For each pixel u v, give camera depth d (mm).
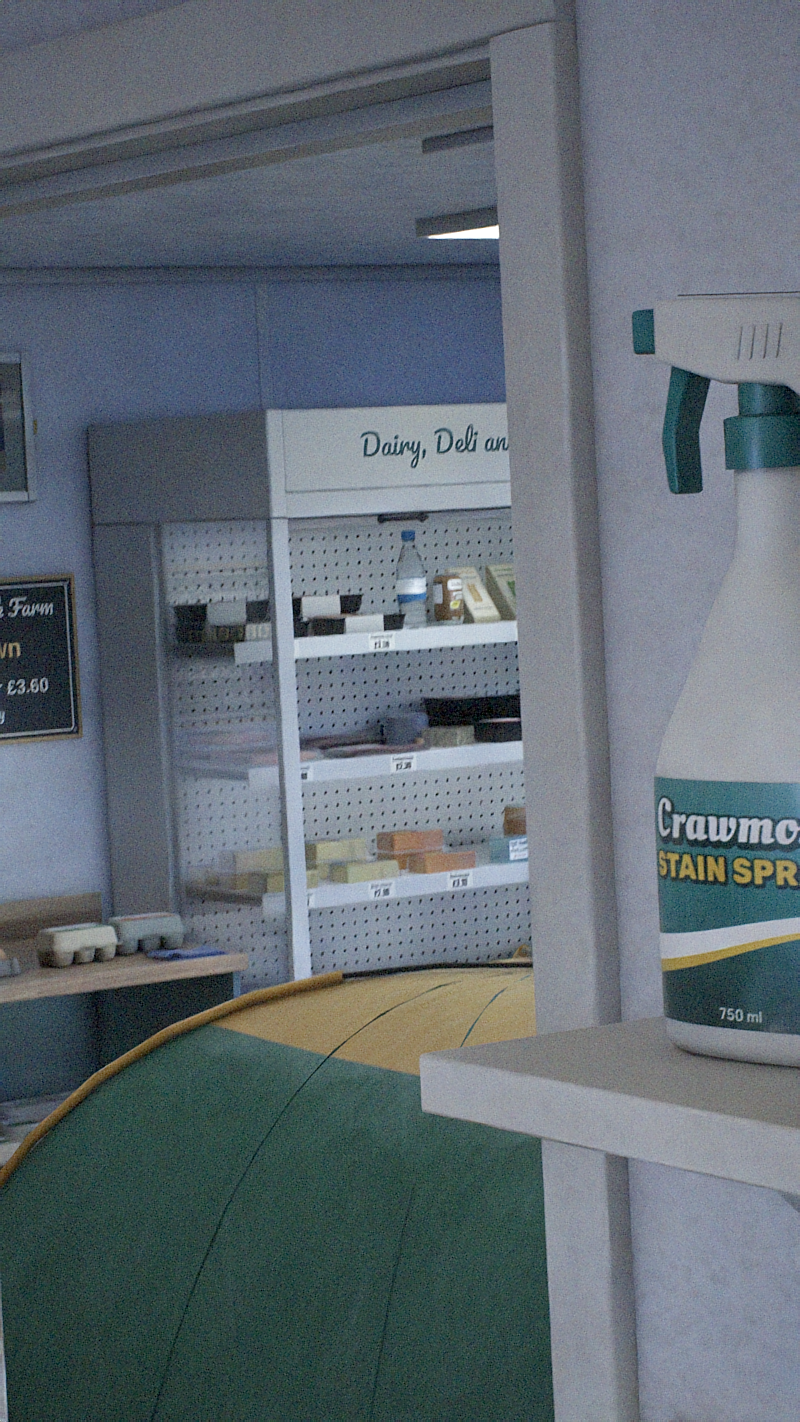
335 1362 4174
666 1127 1153
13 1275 4792
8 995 6801
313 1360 4219
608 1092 1180
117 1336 4569
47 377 7528
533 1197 3943
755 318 1208
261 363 7818
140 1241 4582
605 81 1435
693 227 1394
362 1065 4398
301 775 7263
